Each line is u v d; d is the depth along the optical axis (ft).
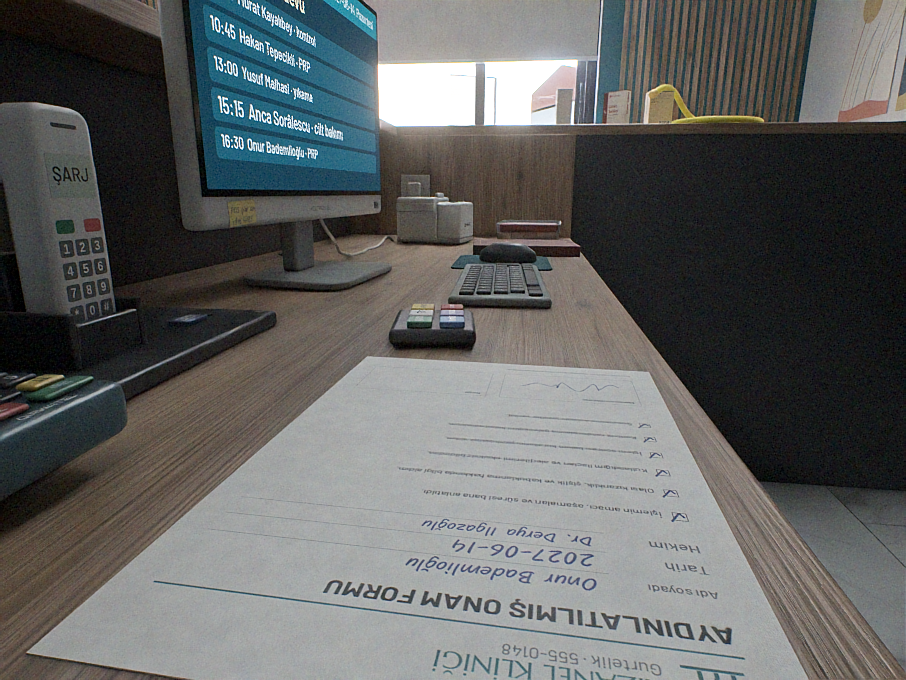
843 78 11.203
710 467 0.872
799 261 5.198
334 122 2.754
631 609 0.570
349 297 2.250
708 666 0.502
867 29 10.402
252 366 1.358
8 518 0.724
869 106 10.242
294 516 0.730
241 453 0.908
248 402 1.127
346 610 0.566
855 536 4.850
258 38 2.074
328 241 4.756
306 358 1.426
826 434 5.559
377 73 3.293
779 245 5.187
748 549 0.671
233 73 1.938
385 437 0.966
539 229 4.290
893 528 4.970
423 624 0.549
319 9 2.532
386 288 2.465
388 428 1.003
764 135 4.979
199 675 0.489
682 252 5.315
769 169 5.041
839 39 11.413
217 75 1.854
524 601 0.581
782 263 5.222
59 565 0.634
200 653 0.513
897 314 5.199
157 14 1.967
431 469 0.856
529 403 1.126
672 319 5.482
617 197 5.271
